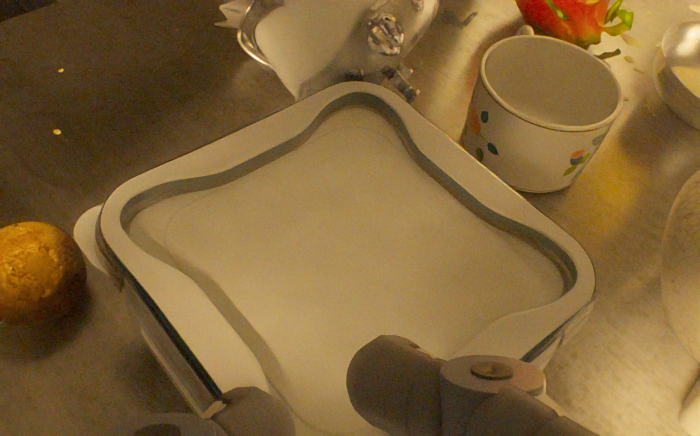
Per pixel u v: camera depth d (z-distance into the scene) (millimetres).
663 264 333
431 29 498
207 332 238
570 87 419
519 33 431
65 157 377
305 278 268
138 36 454
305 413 232
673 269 318
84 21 458
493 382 101
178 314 242
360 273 273
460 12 517
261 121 312
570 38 482
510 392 96
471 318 265
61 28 451
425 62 471
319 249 278
